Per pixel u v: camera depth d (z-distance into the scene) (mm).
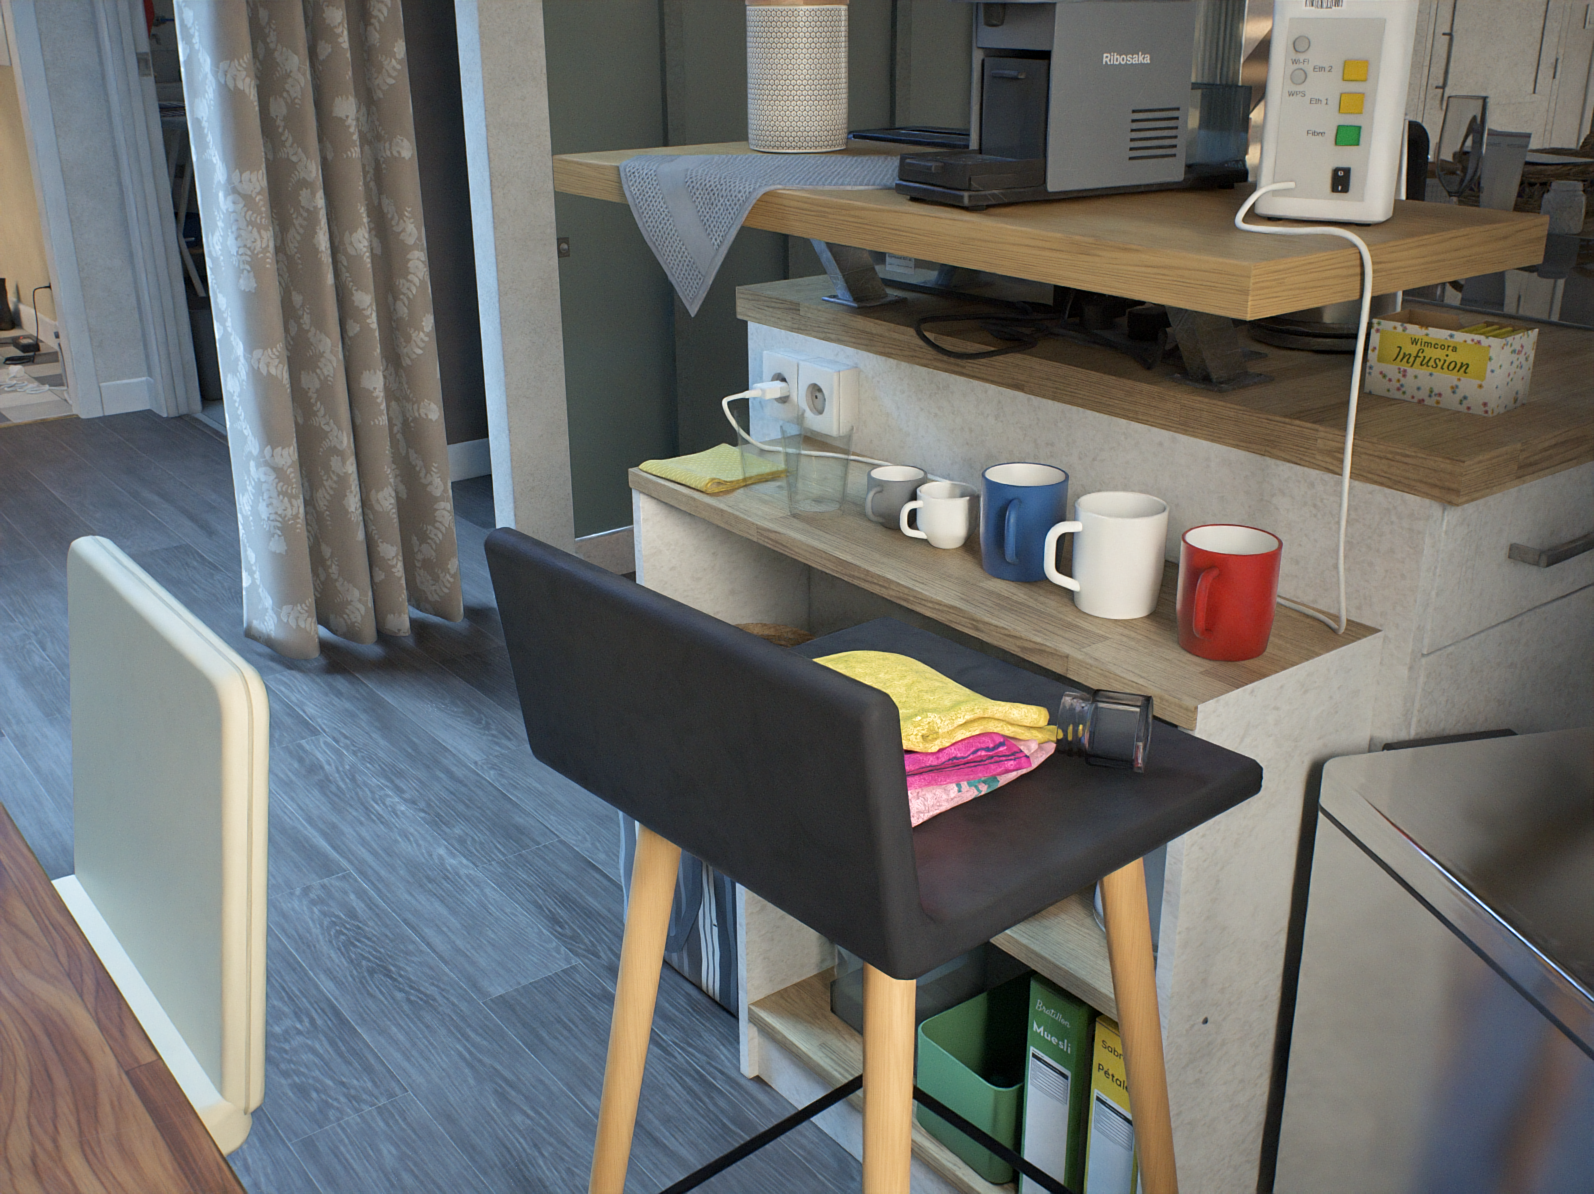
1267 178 1277
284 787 2684
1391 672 1386
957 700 1125
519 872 2424
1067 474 1490
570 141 3280
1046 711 1158
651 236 1658
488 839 2518
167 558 3765
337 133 2889
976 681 1280
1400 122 1234
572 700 1099
